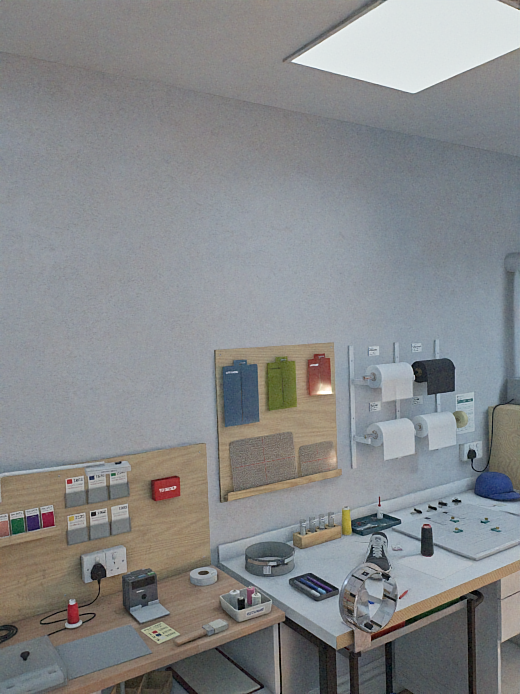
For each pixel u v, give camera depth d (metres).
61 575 1.984
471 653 2.281
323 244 2.620
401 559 2.287
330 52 1.950
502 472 3.195
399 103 2.474
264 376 2.446
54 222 1.986
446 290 3.074
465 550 2.312
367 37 1.854
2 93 1.889
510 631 2.400
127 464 1.967
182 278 2.249
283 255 2.503
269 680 1.961
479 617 2.449
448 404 3.102
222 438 2.343
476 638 2.467
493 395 3.309
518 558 2.259
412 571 2.177
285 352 2.502
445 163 3.049
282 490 2.526
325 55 1.971
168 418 2.229
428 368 2.789
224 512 2.372
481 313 3.235
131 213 2.133
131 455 2.110
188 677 2.024
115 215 2.100
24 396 1.945
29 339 1.950
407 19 1.750
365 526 2.640
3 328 1.906
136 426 2.160
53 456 2.001
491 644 2.408
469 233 3.165
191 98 2.253
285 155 2.498
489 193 3.251
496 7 1.698
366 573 1.736
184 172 2.244
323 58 1.993
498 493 2.973
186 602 1.997
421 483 3.001
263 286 2.451
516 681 2.811
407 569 2.196
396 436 2.679
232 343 2.375
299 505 2.578
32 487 1.927
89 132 2.044
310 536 2.442
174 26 1.765
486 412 3.278
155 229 2.184
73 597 2.007
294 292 2.539
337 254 2.666
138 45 1.878
